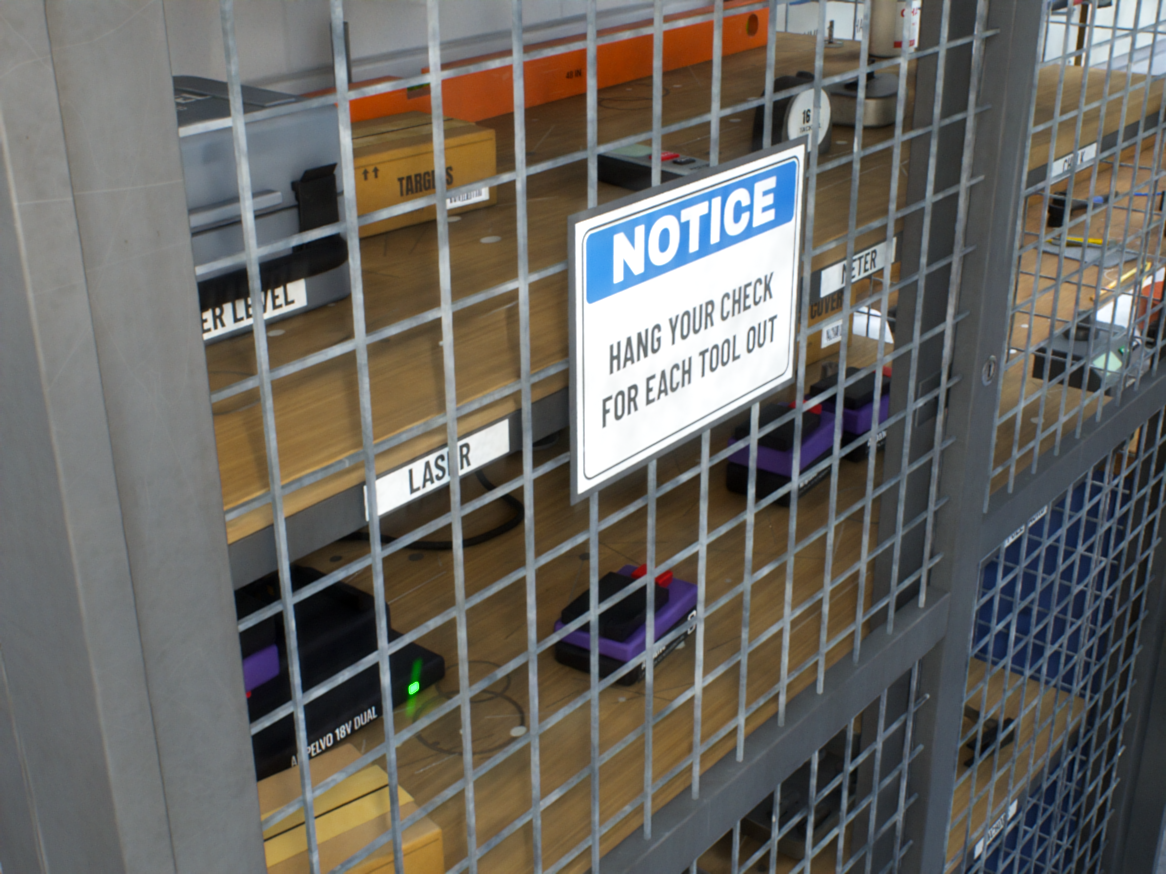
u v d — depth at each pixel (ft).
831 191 3.928
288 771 3.333
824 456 5.127
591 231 2.308
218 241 2.849
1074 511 6.424
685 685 4.041
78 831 1.898
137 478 1.731
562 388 2.873
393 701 3.926
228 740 1.956
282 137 2.904
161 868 1.891
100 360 1.650
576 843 3.455
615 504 5.028
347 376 2.767
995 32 3.263
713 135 2.511
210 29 4.442
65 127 1.544
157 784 1.848
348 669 2.160
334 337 2.955
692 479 5.199
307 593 2.045
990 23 3.285
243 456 2.450
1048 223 9.104
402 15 5.019
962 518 3.769
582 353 2.372
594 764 2.734
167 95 1.629
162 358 1.715
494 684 4.052
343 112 1.859
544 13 5.566
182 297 1.714
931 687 3.983
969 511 3.794
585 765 3.723
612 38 2.246
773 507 5.000
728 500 5.049
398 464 2.564
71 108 1.543
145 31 1.587
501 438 2.762
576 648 4.082
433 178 3.650
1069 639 6.646
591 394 2.420
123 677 1.762
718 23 2.433
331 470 2.019
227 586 1.885
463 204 3.741
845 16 7.122
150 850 1.868
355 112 4.301
